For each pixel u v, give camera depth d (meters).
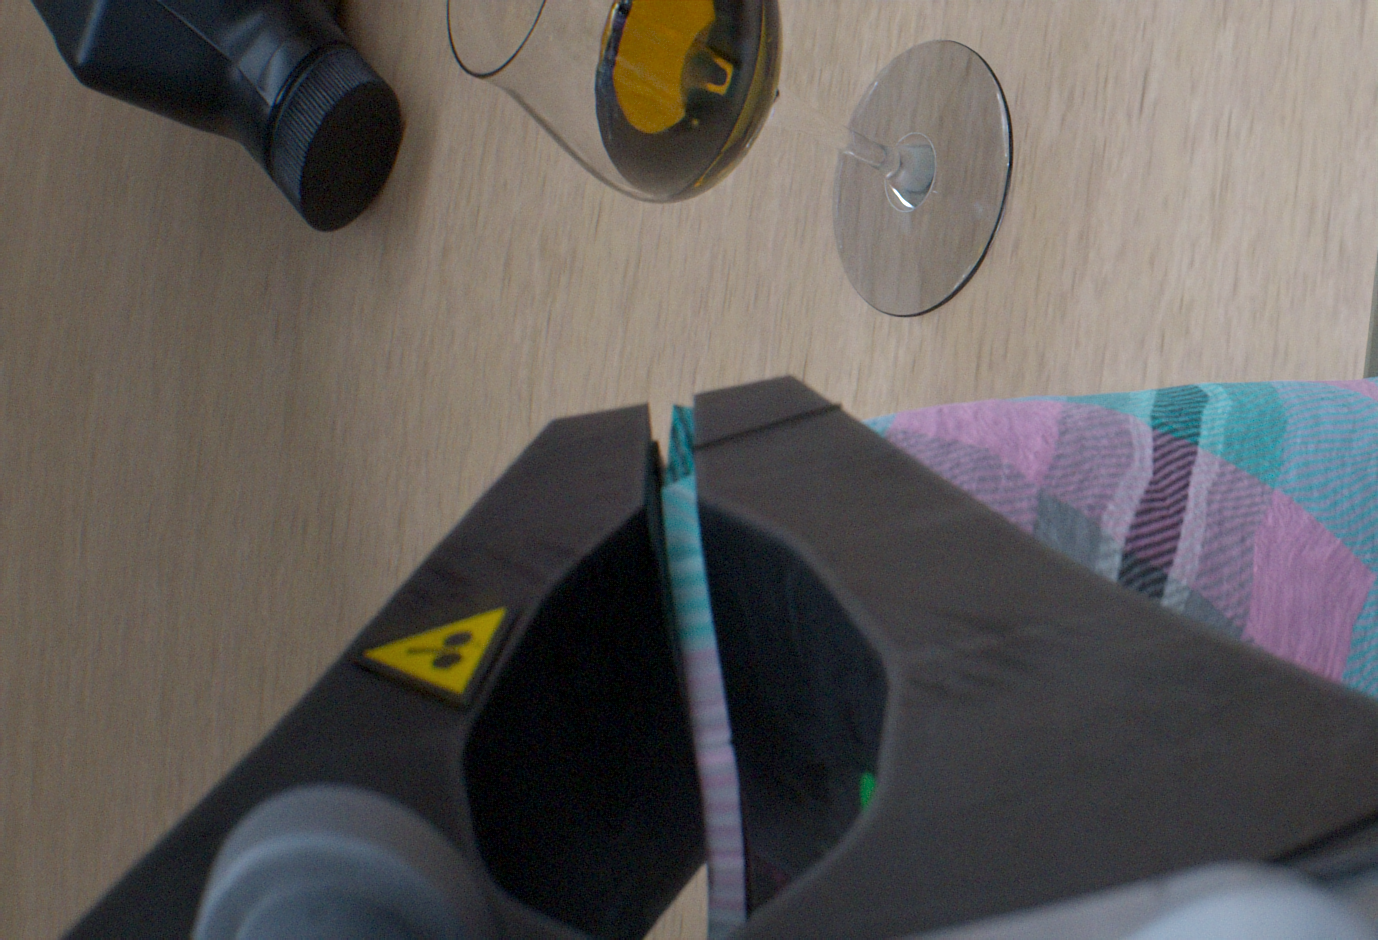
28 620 0.595
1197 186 0.366
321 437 0.497
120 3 0.453
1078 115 0.383
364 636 0.114
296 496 0.500
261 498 0.510
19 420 0.624
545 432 0.146
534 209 0.462
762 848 0.140
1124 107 0.378
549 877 0.115
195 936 0.068
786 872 0.138
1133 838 0.093
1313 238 0.352
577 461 0.140
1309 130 0.357
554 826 0.117
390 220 0.496
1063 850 0.092
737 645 0.135
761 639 0.132
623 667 0.130
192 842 0.091
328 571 0.485
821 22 0.422
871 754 0.118
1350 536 0.227
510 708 0.112
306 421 0.503
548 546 0.127
